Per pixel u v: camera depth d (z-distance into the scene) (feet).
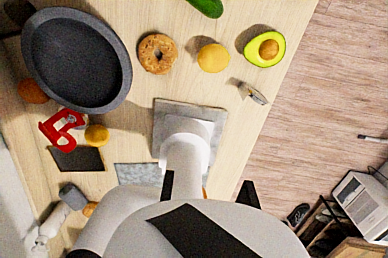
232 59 1.493
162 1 1.304
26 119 1.774
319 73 4.489
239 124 1.794
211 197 2.327
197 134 1.519
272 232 0.201
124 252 0.182
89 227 0.862
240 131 1.833
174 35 1.411
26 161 1.866
